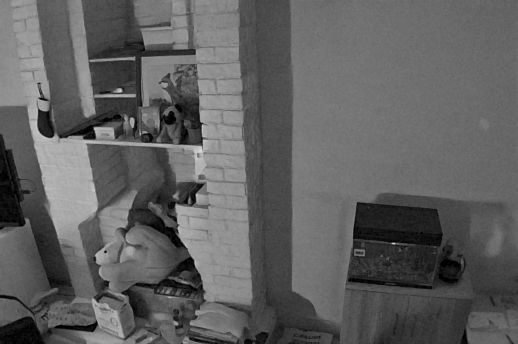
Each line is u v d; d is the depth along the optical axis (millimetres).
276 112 2203
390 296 1983
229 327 2230
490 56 1790
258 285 2487
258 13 2013
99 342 2446
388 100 2019
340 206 2324
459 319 1932
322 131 2178
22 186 2976
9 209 2485
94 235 2716
